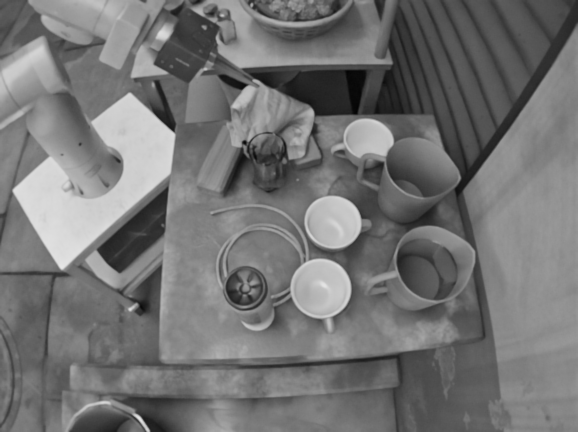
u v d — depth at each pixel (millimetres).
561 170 424
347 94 1521
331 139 791
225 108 1488
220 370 1162
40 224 908
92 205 931
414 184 743
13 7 2211
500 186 581
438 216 722
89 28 475
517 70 590
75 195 942
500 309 589
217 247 695
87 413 959
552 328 445
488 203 624
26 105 630
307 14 920
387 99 1421
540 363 466
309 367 1169
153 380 1143
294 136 740
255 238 702
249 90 625
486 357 630
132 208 938
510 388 540
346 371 1164
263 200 734
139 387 1132
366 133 763
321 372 1163
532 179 491
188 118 1469
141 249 1206
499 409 568
